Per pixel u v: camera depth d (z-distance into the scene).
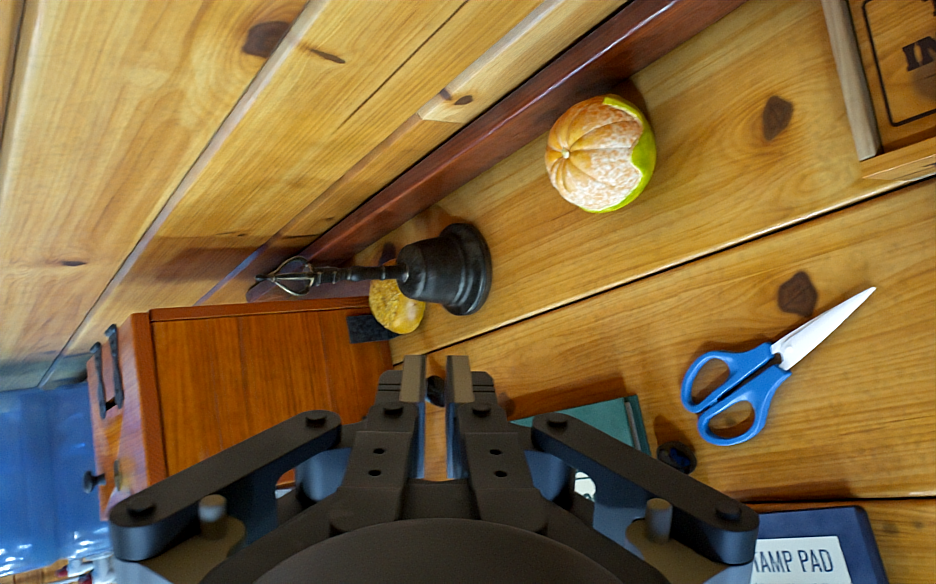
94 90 0.450
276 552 0.137
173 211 0.676
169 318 0.693
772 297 0.441
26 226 0.646
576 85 0.516
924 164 0.341
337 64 0.472
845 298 0.407
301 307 0.765
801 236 0.425
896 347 0.386
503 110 0.556
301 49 0.447
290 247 0.857
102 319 1.042
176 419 0.674
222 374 0.706
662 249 0.506
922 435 0.378
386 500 0.139
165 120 0.503
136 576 0.145
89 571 4.138
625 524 0.166
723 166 0.465
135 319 0.671
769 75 0.438
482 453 0.162
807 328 0.419
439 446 0.738
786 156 0.431
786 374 0.429
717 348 0.474
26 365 1.276
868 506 0.401
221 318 0.719
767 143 0.440
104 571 1.259
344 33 0.438
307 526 0.145
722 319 0.470
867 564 0.388
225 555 0.147
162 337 0.685
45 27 0.382
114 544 0.144
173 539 0.148
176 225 0.714
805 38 0.419
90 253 0.750
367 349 0.793
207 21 0.402
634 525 0.160
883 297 0.390
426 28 0.449
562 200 0.583
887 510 0.393
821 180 0.415
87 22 0.384
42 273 0.786
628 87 0.524
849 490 0.409
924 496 0.381
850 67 0.353
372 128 0.577
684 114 0.487
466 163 0.628
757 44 0.443
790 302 0.432
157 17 0.391
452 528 0.100
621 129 0.470
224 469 0.163
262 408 0.718
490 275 0.657
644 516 0.161
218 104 0.495
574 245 0.574
